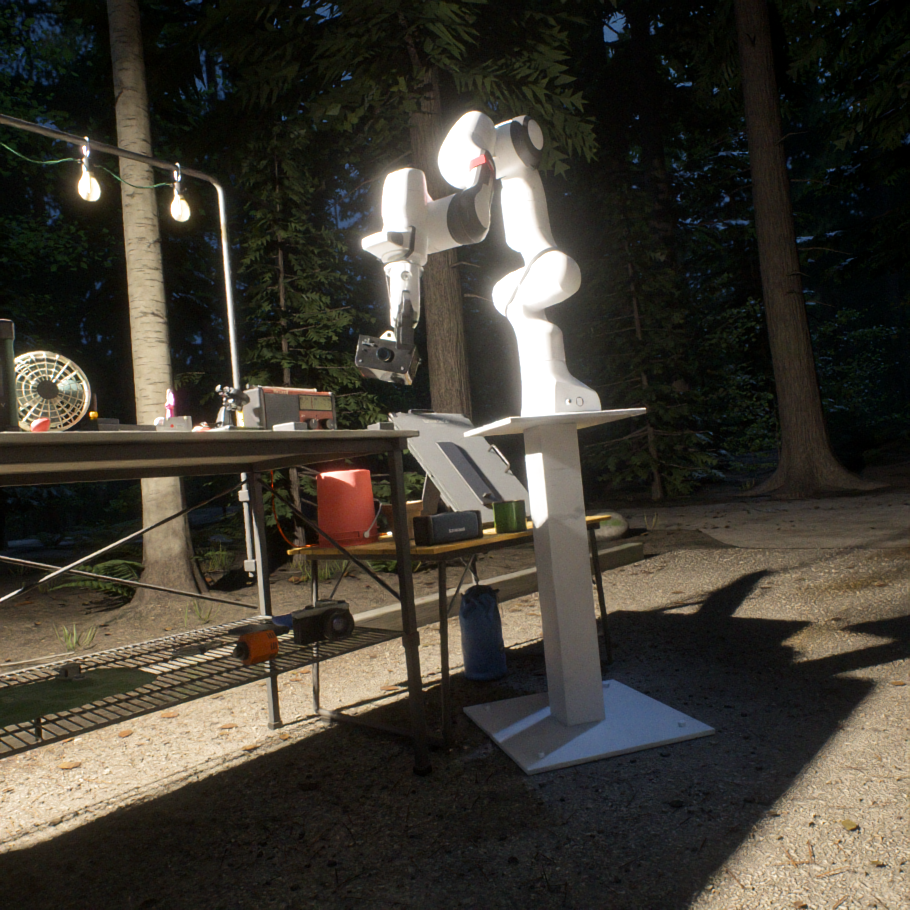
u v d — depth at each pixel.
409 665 1.461
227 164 7.532
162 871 1.162
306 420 1.540
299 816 1.316
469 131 1.495
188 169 1.865
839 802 1.178
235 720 1.944
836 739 1.435
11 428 1.138
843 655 2.001
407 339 1.259
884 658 1.949
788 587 3.111
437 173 6.321
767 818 1.148
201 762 1.646
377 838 1.204
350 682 2.223
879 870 0.979
